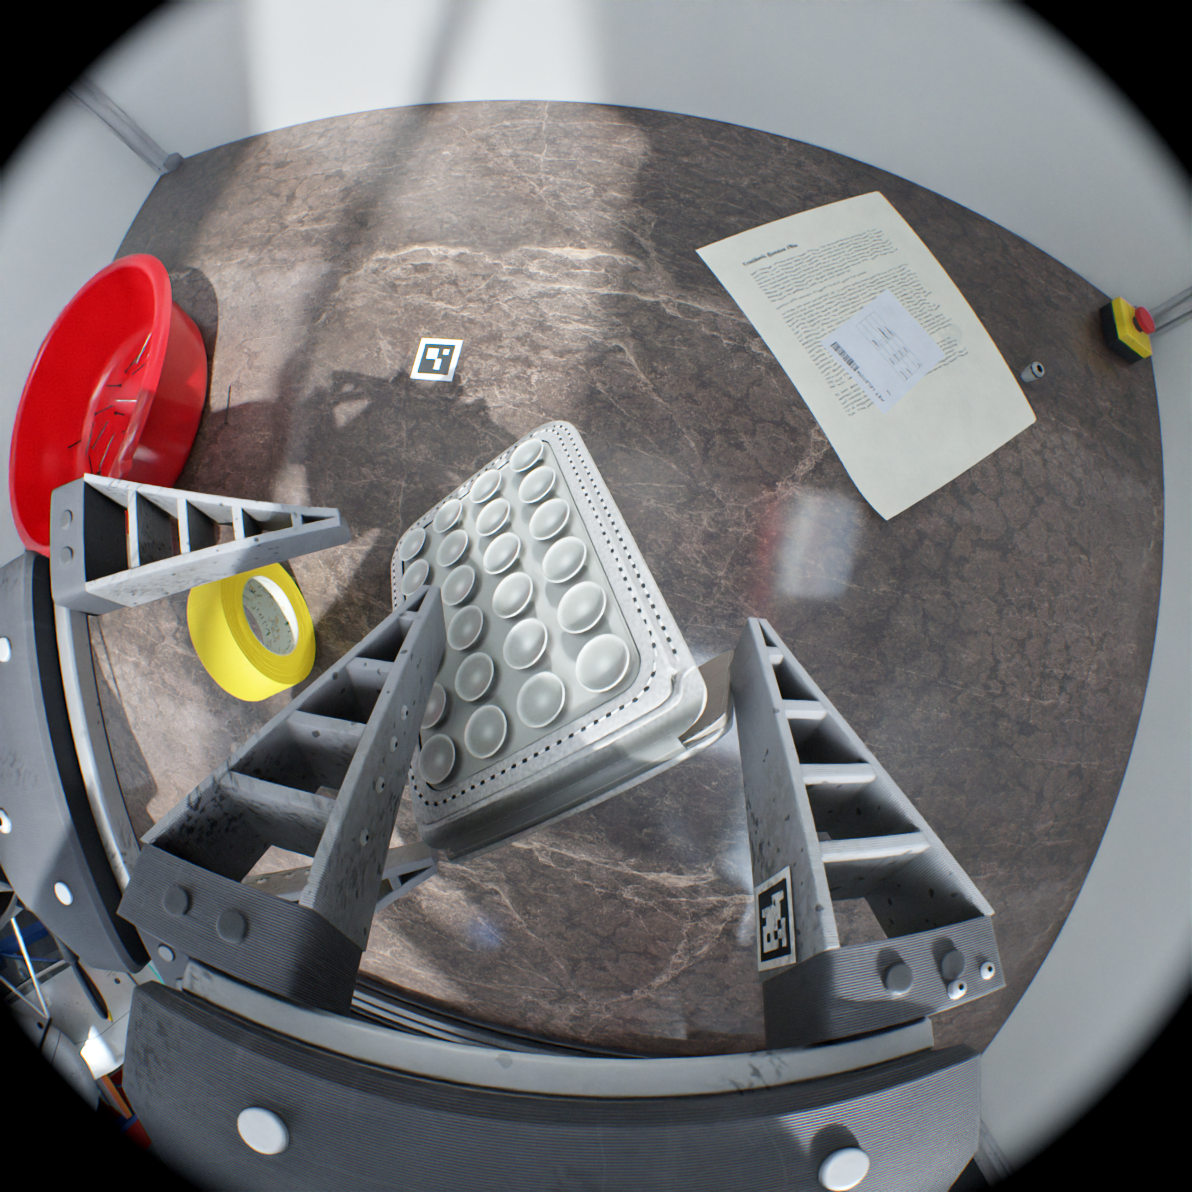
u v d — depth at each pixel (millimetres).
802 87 382
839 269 469
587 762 87
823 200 472
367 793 68
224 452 507
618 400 481
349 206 506
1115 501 442
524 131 495
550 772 87
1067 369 449
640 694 85
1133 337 388
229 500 98
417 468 491
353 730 72
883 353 465
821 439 469
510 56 414
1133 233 303
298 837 68
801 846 63
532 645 101
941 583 459
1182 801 307
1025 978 431
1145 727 416
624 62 409
